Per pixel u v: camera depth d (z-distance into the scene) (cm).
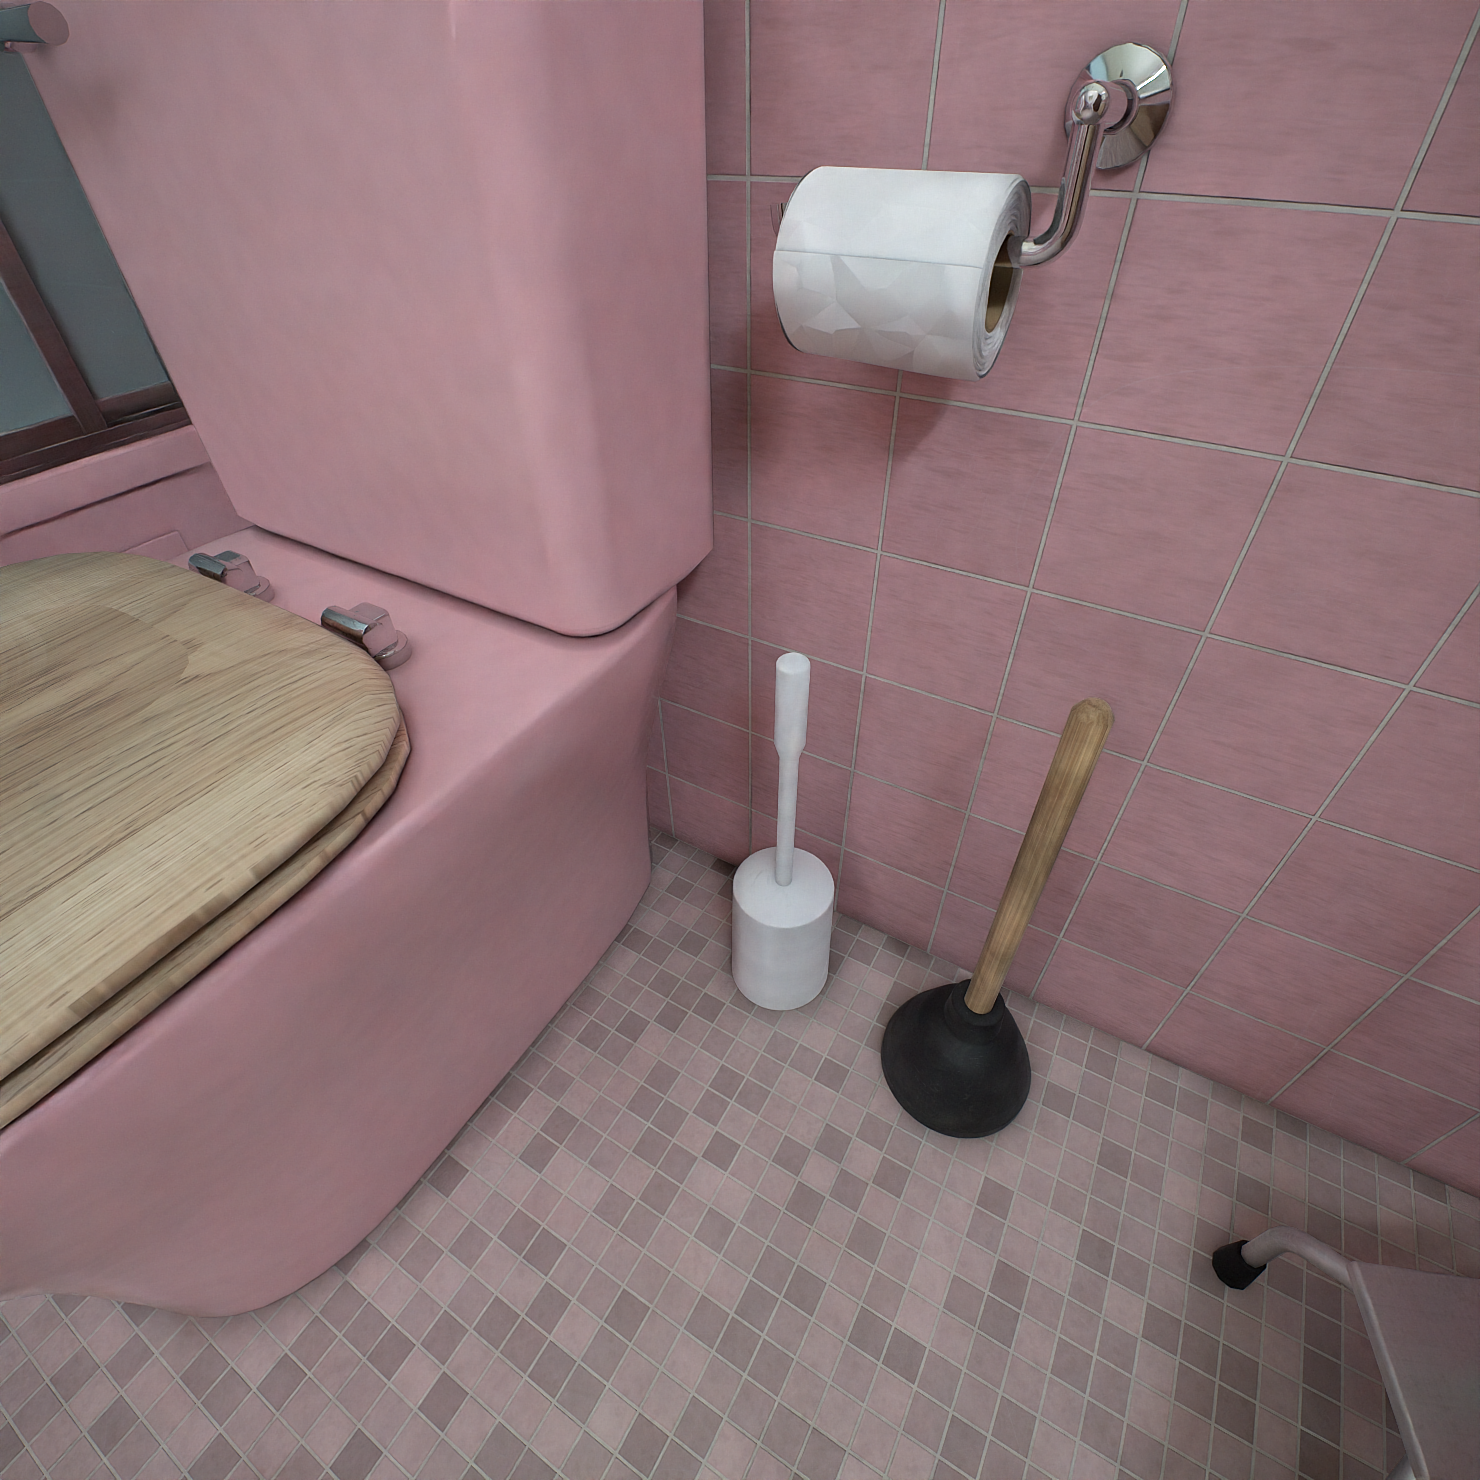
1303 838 48.3
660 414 42.5
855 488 50.5
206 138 36.4
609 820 64.7
